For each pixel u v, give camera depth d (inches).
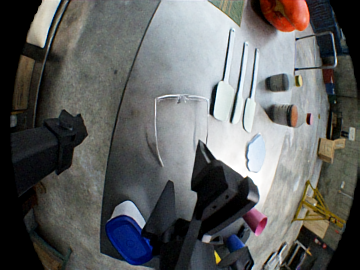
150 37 11.37
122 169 12.18
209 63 13.55
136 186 12.83
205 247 3.59
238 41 14.33
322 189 109.24
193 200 15.09
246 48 14.52
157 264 14.97
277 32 16.65
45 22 12.61
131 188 12.69
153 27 11.29
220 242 4.07
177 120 13.30
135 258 10.50
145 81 11.87
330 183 96.86
